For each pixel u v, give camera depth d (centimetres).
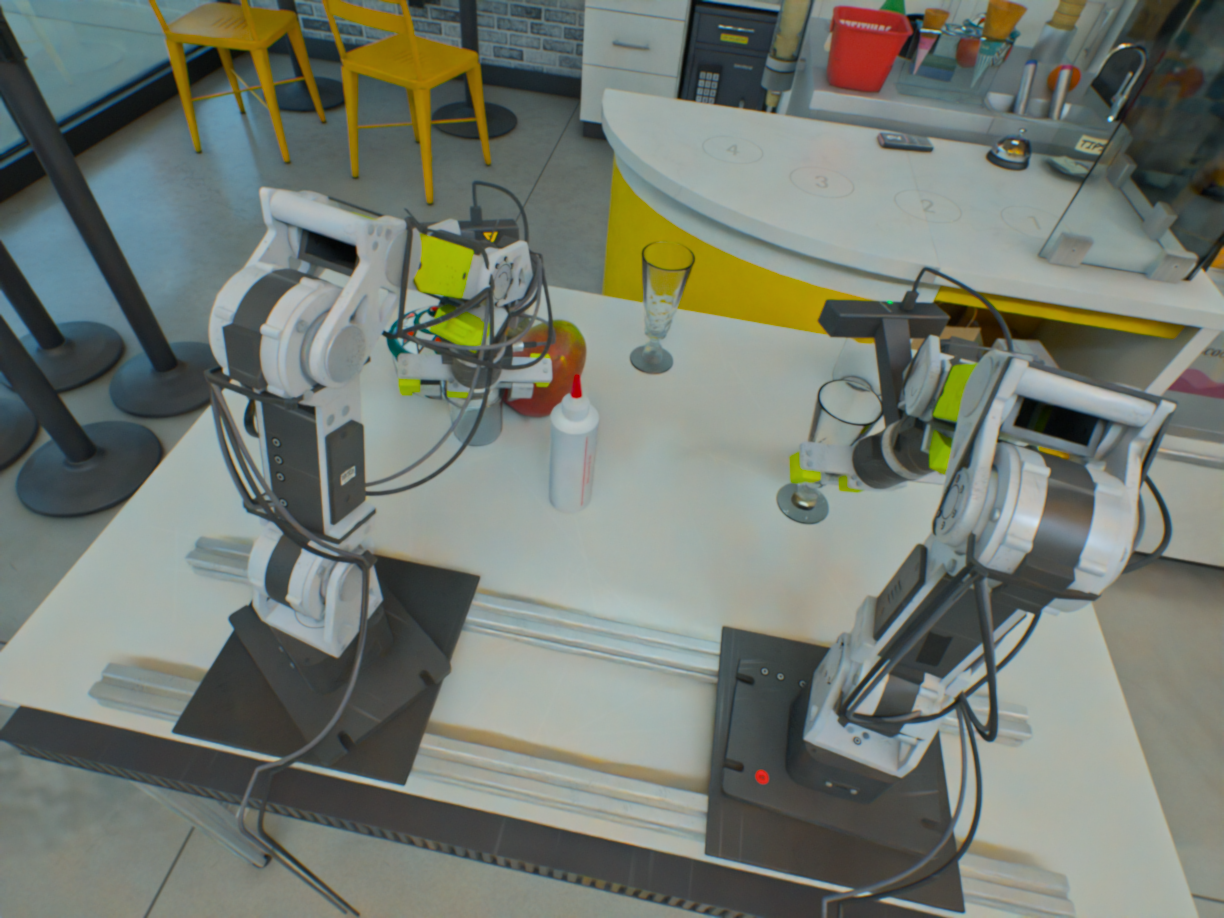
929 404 52.7
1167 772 142.9
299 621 56.6
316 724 57.6
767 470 87.1
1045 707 68.5
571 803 56.5
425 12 342.0
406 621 64.5
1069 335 144.3
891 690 47.5
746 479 85.8
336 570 51.4
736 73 291.3
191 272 232.3
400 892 118.5
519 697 65.0
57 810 122.8
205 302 222.1
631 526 79.5
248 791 53.6
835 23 140.7
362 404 89.4
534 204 280.9
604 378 96.5
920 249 111.9
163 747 59.9
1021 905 54.1
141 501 76.6
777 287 124.1
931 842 55.1
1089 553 32.5
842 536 80.9
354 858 121.3
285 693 59.1
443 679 62.3
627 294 154.8
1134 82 138.5
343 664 58.2
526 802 58.9
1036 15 250.9
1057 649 73.0
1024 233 118.3
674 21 279.7
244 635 62.3
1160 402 33.9
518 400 84.5
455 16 340.9
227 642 62.7
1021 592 34.1
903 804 56.9
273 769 54.2
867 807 56.5
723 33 281.3
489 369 56.3
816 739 53.3
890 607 45.0
